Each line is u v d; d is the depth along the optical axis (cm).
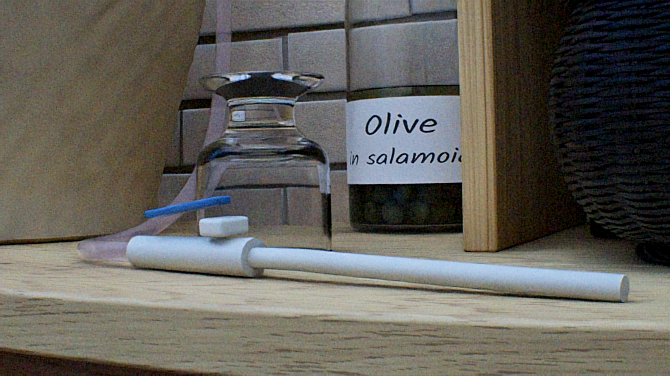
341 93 85.0
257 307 32.6
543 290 32.3
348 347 30.9
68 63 62.1
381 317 30.4
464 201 51.2
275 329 32.1
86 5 61.8
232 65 89.5
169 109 72.6
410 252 52.0
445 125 65.6
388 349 30.2
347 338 30.9
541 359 28.0
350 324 30.8
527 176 56.7
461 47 51.2
